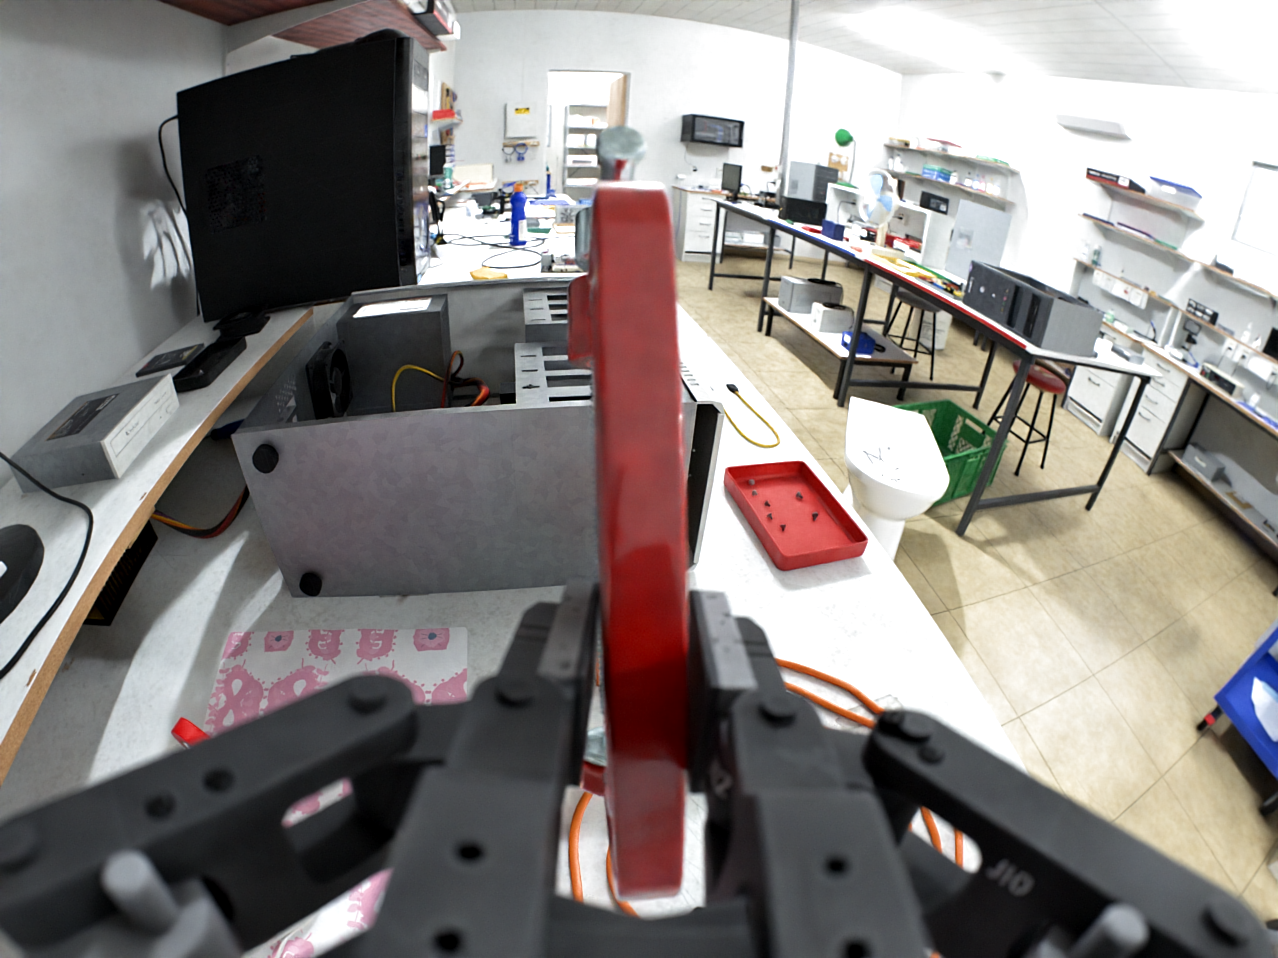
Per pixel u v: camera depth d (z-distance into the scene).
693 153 5.106
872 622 0.473
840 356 2.564
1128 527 1.925
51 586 0.235
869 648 0.447
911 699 0.398
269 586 0.462
